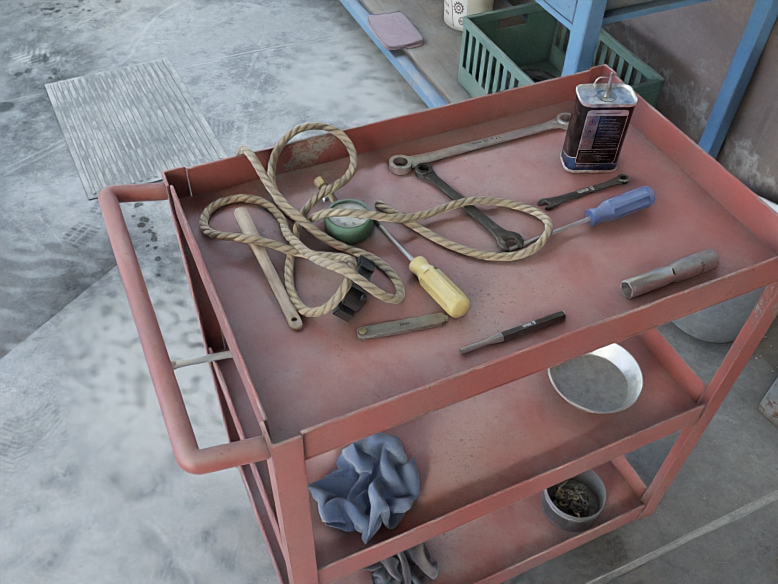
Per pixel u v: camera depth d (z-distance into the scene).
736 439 1.597
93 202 2.037
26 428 1.561
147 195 0.904
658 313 0.815
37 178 2.097
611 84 0.937
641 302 0.858
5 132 2.233
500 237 0.906
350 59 2.566
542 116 1.099
